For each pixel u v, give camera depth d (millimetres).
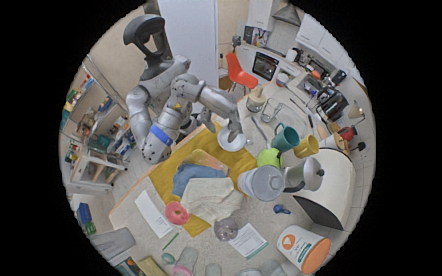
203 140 360
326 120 373
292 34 628
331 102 286
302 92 520
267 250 191
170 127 184
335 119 375
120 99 758
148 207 254
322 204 145
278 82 482
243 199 279
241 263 176
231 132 232
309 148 245
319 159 258
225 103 164
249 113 409
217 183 258
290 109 430
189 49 597
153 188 291
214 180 257
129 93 168
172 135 188
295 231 176
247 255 191
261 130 365
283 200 267
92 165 627
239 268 165
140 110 187
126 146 1092
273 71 1255
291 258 103
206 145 352
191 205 229
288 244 150
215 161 306
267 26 703
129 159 1247
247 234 228
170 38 404
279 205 252
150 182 299
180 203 251
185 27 380
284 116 408
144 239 200
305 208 218
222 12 541
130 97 168
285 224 228
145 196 269
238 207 260
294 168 211
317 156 278
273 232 222
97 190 690
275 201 269
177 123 194
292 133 283
